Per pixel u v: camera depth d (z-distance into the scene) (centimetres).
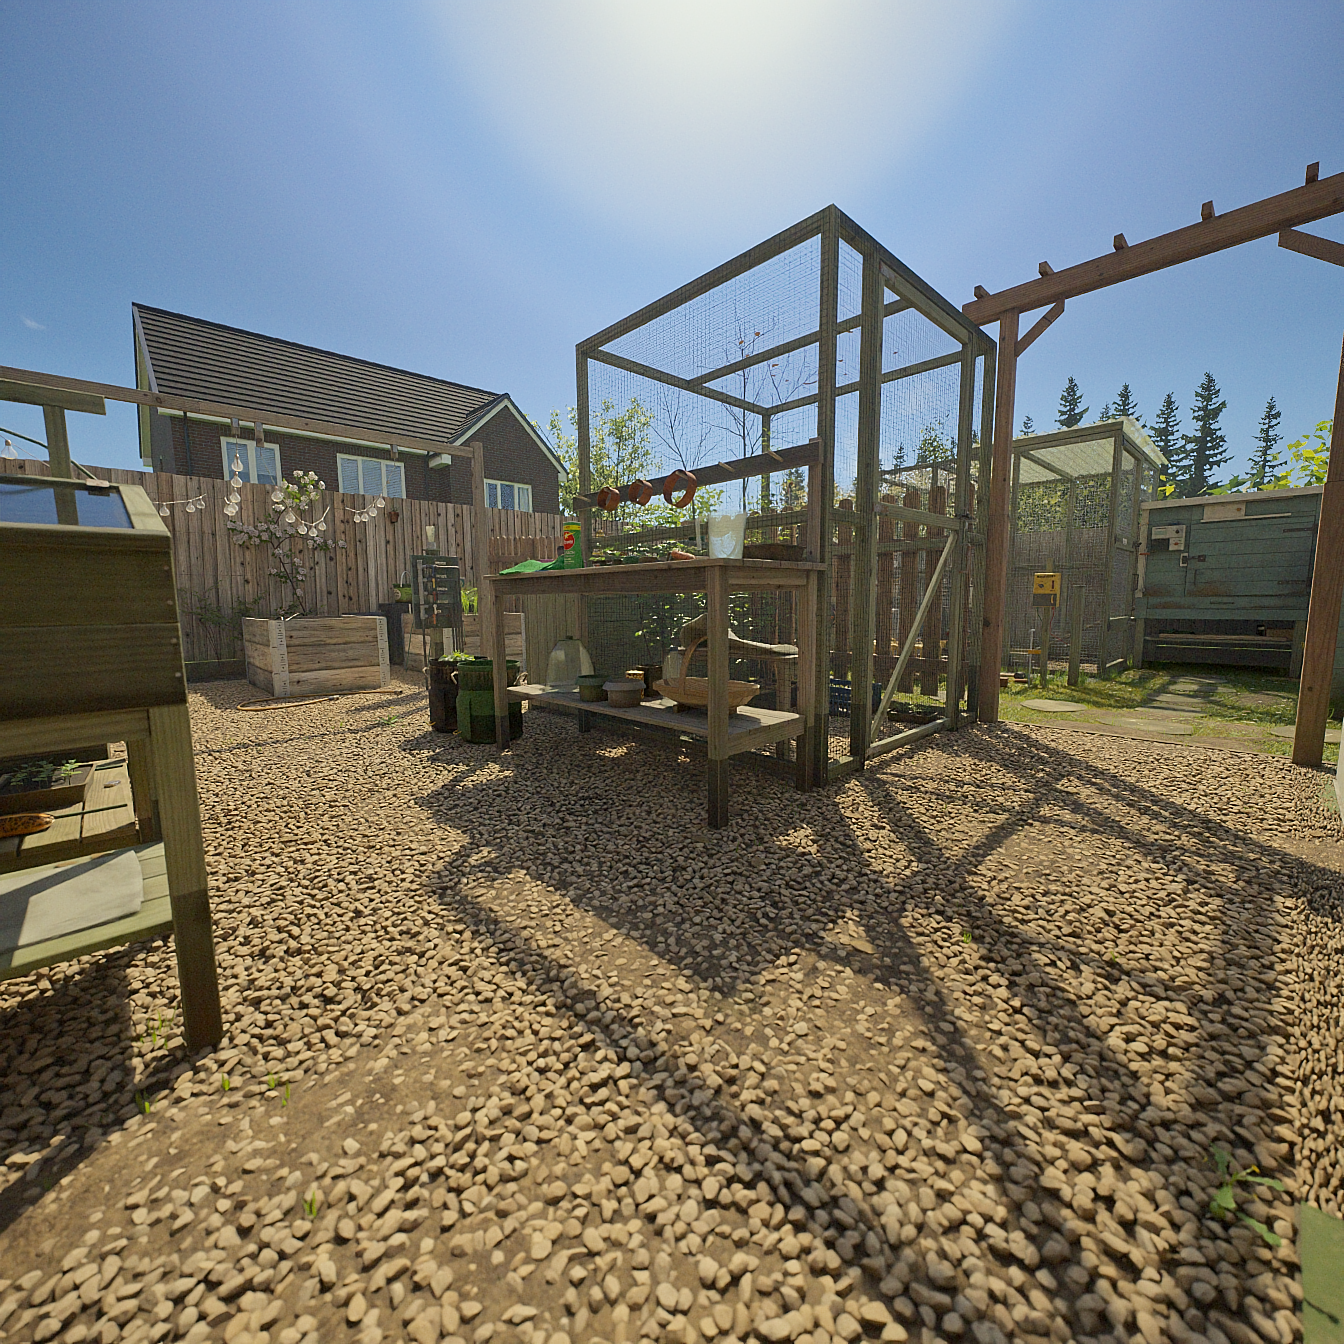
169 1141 75.7
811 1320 56.8
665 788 217.9
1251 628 558.9
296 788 218.1
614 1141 75.8
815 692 210.6
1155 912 127.8
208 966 91.3
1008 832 172.2
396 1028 94.9
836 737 287.8
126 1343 55.2
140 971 112.1
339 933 123.4
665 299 246.4
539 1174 70.9
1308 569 460.9
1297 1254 62.1
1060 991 103.8
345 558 626.7
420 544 678.7
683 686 199.7
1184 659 595.7
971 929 121.7
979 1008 99.4
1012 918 127.6
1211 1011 97.4
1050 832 170.9
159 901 97.2
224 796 210.2
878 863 153.5
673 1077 86.1
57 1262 62.2
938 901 132.8
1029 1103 80.9
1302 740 234.1
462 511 709.2
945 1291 59.4
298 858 159.8
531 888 140.9
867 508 219.9
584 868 152.3
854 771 232.8
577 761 251.4
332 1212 66.8
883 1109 80.1
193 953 89.9
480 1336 55.2
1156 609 530.8
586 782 225.2
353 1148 74.6
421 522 676.5
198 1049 91.9
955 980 106.6
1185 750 258.1
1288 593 469.6
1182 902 132.0
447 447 445.5
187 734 87.4
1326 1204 67.1
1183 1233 63.3
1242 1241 62.7
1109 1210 67.2
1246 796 199.7
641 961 112.1
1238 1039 93.4
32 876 105.8
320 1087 84.2
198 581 543.1
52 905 95.4
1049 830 172.8
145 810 137.4
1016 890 139.3
